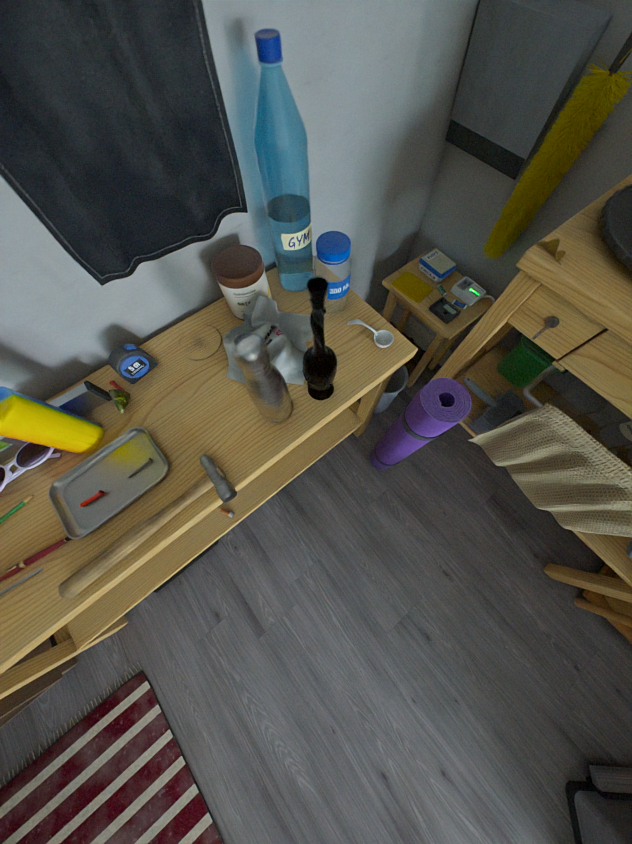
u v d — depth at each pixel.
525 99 0.519
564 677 0.853
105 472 0.462
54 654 0.676
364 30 0.412
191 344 0.554
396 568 0.961
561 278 0.375
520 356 0.759
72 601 0.399
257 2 0.325
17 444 0.461
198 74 0.279
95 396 0.484
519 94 0.521
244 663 0.872
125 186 0.305
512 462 0.641
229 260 0.488
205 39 0.261
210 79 0.284
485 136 0.608
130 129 0.278
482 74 0.542
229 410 0.502
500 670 0.860
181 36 0.253
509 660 0.869
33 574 0.397
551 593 0.931
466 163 0.700
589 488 0.524
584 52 0.435
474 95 0.575
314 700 0.839
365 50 0.433
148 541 0.426
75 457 0.474
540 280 0.397
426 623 0.905
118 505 0.443
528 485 0.657
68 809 0.757
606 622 0.901
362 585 0.944
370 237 0.793
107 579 0.409
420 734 0.810
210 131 0.320
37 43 0.211
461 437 1.125
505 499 1.039
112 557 0.398
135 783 0.774
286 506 1.037
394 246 0.908
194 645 0.889
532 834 0.738
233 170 0.364
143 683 0.852
